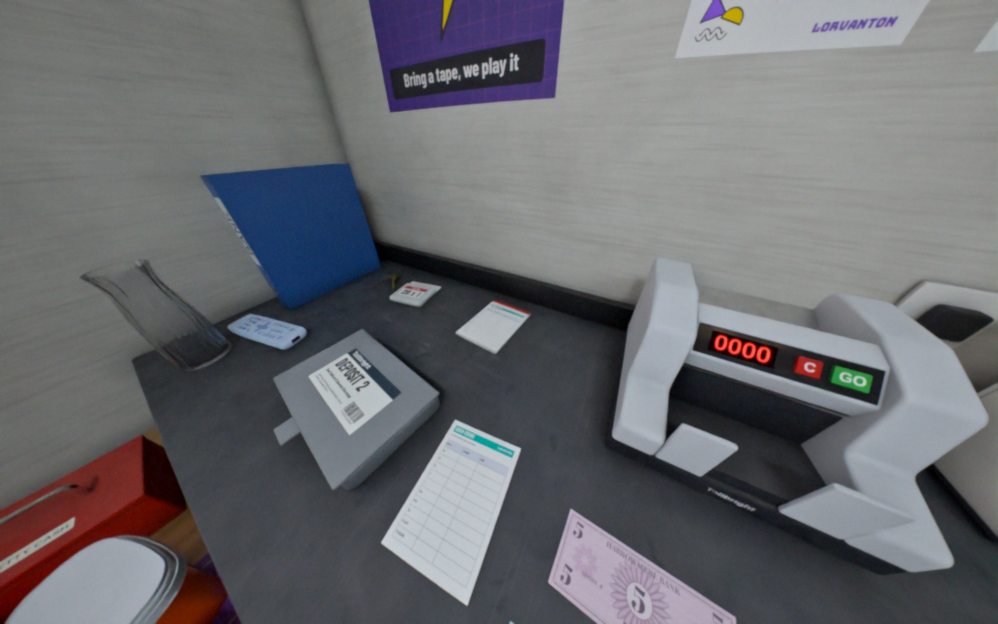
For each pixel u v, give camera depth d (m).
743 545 0.222
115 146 0.360
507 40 0.361
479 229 0.584
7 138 0.287
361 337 0.435
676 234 0.387
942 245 0.251
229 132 0.469
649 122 0.332
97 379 0.402
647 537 0.230
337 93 0.582
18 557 0.253
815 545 0.212
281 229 0.508
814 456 0.242
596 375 0.407
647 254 0.425
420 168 0.576
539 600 0.196
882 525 0.170
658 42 0.287
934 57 0.200
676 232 0.385
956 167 0.223
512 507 0.254
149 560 0.233
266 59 0.484
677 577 0.206
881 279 0.290
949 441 0.177
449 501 0.257
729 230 0.348
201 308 0.504
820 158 0.268
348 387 0.342
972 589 0.188
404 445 0.309
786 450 0.254
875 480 0.197
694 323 0.258
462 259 0.666
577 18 0.311
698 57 0.277
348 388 0.341
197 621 0.253
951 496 0.245
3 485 0.341
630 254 0.440
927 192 0.239
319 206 0.563
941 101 0.209
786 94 0.257
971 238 0.238
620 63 0.314
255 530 0.231
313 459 0.291
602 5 0.293
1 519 0.258
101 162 0.353
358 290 0.647
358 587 0.201
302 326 0.515
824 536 0.202
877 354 0.209
